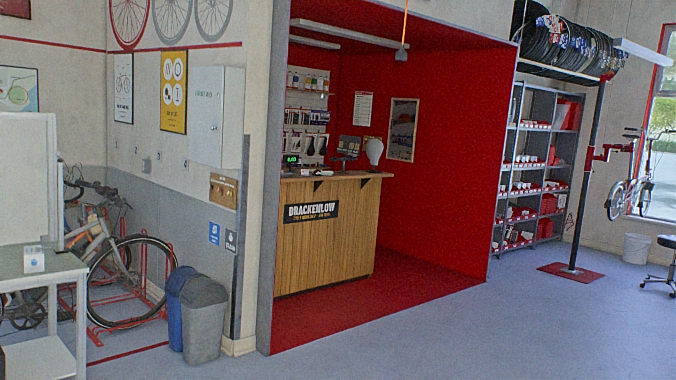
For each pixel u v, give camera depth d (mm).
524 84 5899
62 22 4476
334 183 4551
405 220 6065
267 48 3125
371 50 6078
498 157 5121
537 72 5765
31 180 2825
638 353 3928
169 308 3338
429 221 5802
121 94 4513
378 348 3626
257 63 3094
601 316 4630
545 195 7084
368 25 4362
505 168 5970
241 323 3363
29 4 4274
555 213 7200
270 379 3108
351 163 6693
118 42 4517
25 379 2535
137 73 4256
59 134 4609
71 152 4703
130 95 4364
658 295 5381
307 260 4487
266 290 3328
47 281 2428
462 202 5463
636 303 5068
